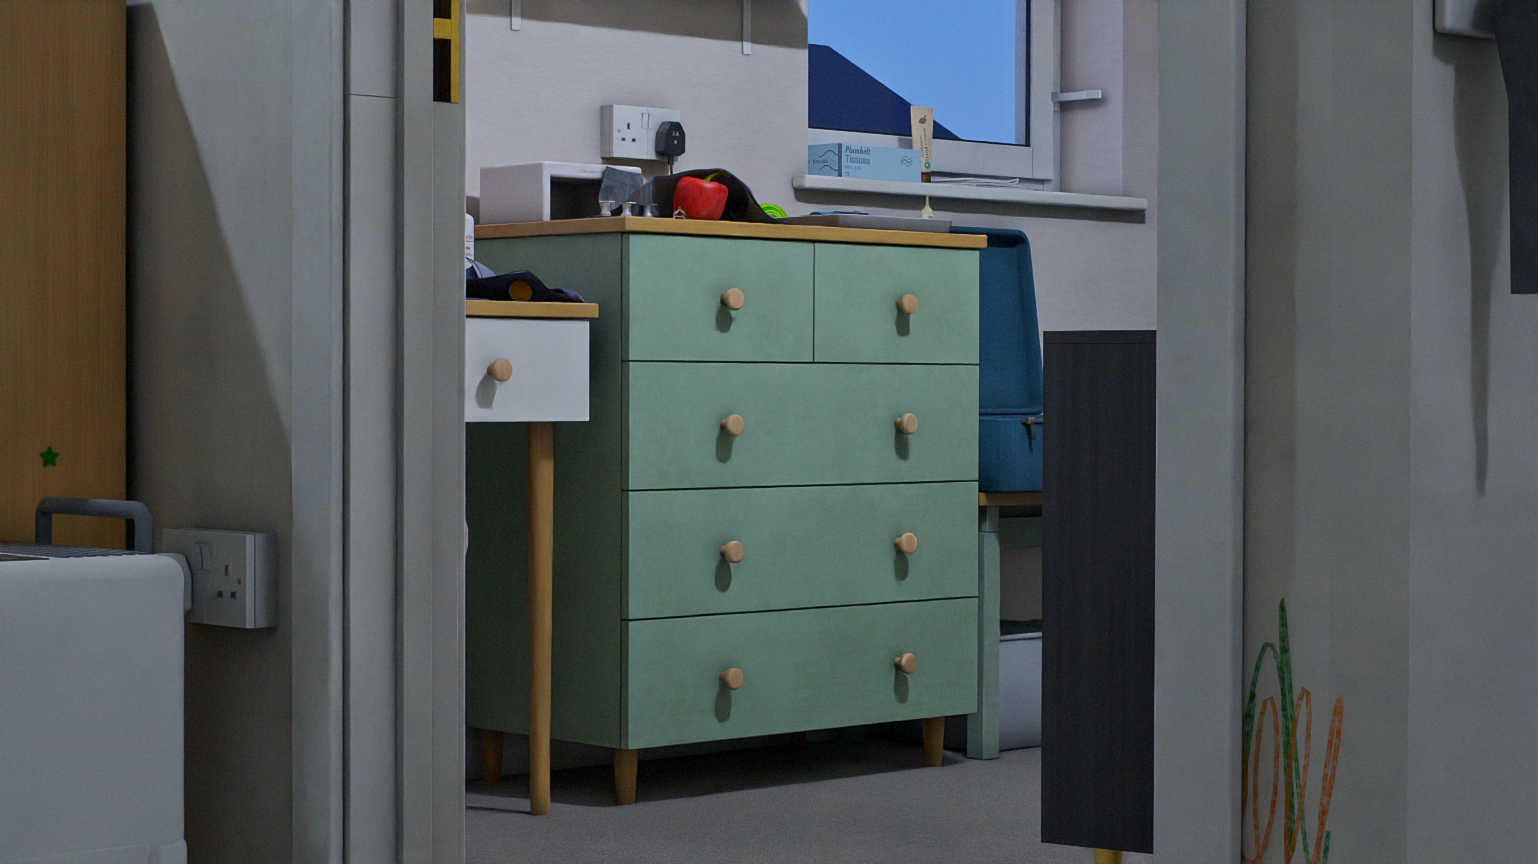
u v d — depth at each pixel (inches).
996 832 163.85
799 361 180.63
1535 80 70.77
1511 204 71.44
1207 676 74.75
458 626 107.32
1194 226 74.92
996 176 226.35
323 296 103.63
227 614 107.10
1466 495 72.56
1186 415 75.18
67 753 98.63
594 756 191.65
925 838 161.61
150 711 100.77
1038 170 229.04
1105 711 118.26
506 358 165.28
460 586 107.36
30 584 97.61
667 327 173.34
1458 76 72.07
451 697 106.77
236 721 109.19
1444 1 71.02
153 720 100.86
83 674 99.00
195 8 110.82
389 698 104.91
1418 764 71.35
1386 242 71.37
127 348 114.67
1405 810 71.11
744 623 177.85
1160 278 75.76
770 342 178.96
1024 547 220.31
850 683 184.01
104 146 112.75
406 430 104.66
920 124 215.33
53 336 111.40
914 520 187.66
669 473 173.61
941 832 163.80
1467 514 72.60
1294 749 73.54
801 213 204.24
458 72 106.56
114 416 113.22
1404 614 71.09
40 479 111.11
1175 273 75.40
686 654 174.72
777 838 161.45
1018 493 196.49
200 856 111.12
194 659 111.29
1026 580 220.51
